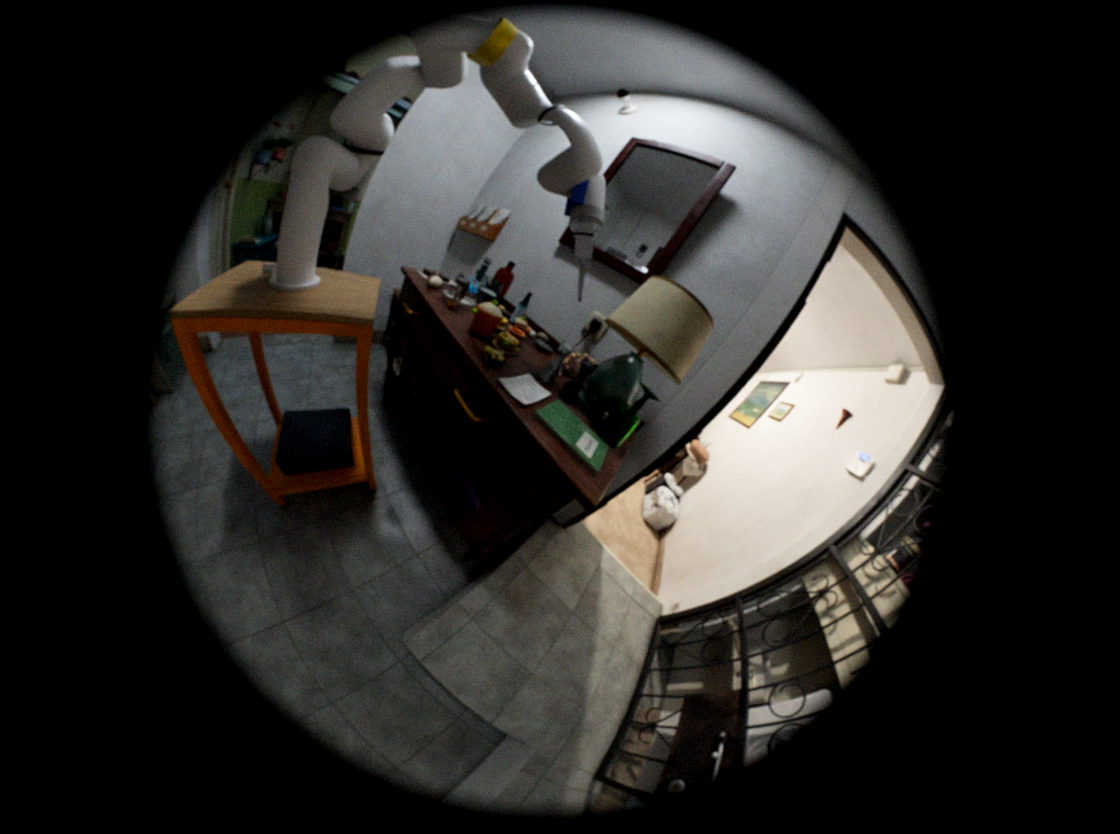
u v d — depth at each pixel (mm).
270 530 223
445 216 904
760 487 894
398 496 702
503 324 560
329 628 183
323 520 411
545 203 670
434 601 483
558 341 743
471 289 761
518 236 784
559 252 692
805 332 742
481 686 238
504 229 823
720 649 341
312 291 203
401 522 634
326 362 817
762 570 438
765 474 923
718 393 487
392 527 594
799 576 243
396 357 1171
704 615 471
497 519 739
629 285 581
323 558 328
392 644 277
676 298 305
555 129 502
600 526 1277
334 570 331
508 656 351
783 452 861
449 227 990
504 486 868
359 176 139
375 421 860
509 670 311
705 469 1811
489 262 785
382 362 1161
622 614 637
